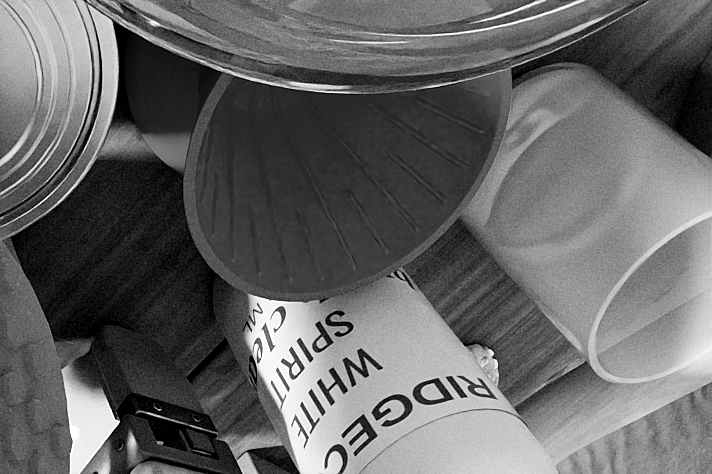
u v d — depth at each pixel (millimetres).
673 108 458
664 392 434
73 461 423
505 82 317
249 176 362
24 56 259
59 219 391
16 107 268
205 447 378
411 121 352
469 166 343
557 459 465
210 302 449
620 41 420
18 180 284
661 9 415
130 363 389
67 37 259
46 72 264
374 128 362
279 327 387
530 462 326
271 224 359
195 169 301
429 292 492
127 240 409
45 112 272
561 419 453
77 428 415
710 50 440
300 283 354
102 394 415
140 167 387
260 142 369
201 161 308
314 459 363
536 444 336
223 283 424
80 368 421
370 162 365
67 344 439
